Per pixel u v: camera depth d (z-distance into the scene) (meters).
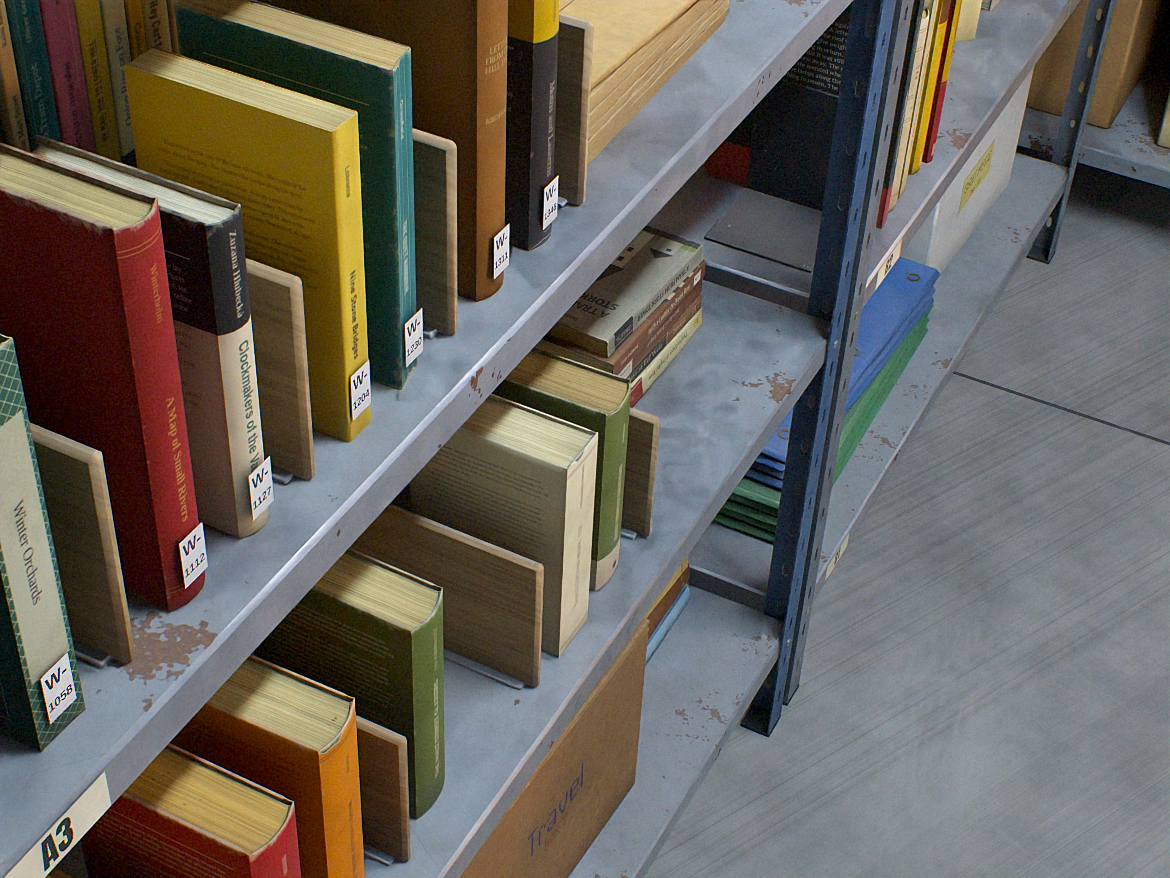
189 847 1.115
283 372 0.944
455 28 1.007
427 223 1.044
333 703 1.170
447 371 1.065
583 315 1.653
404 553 1.423
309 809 1.178
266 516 0.958
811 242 1.928
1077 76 2.785
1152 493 2.539
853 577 2.388
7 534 0.762
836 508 2.249
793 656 2.162
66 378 0.840
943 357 2.488
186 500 0.879
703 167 2.036
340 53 0.931
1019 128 2.750
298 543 0.952
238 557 0.942
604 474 1.447
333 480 0.990
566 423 1.383
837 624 2.322
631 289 1.687
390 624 1.224
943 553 2.430
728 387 1.742
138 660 0.886
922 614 2.342
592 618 1.505
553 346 1.653
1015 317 2.838
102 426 0.848
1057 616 2.350
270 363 0.944
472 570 1.396
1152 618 2.355
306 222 0.931
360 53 0.932
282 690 1.176
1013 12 2.348
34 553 0.782
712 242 1.925
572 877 1.820
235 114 0.912
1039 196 2.805
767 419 1.709
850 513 2.243
